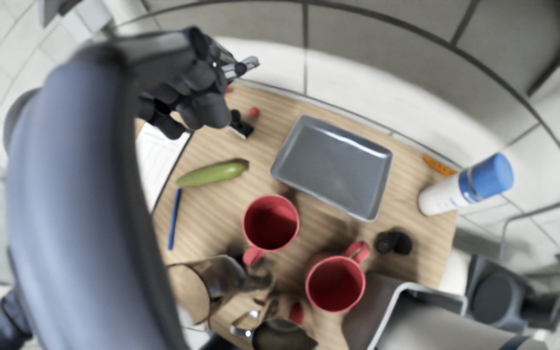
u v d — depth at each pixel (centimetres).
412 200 31.0
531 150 12.3
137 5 28.9
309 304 27.0
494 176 12.5
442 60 16.4
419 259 26.6
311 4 20.1
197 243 33.3
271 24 26.4
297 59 31.8
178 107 9.2
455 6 9.3
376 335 14.0
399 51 19.8
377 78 26.4
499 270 25.6
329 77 32.1
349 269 25.9
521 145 13.9
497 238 37.3
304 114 37.6
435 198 24.8
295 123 37.0
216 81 6.3
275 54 33.0
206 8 27.0
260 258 31.1
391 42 19.3
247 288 29.2
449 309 14.5
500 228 32.5
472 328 6.2
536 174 13.1
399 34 17.5
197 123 9.9
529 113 9.7
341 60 27.2
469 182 16.9
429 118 26.2
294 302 23.1
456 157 28.5
